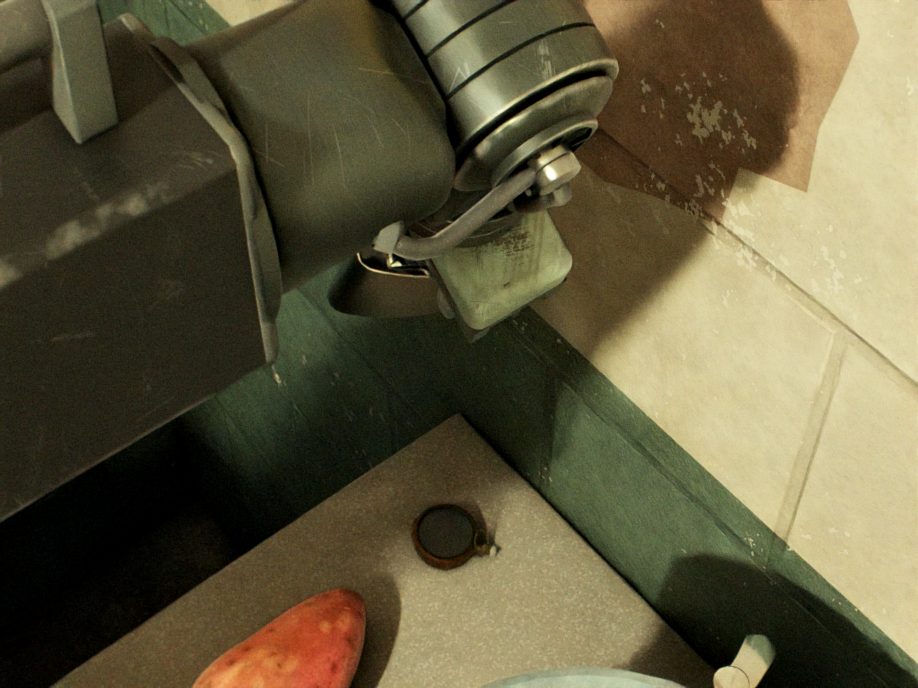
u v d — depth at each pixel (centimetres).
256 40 31.6
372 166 32.8
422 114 33.9
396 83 33.4
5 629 171.3
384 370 107.0
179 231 28.6
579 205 73.1
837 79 53.9
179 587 181.4
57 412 28.8
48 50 26.2
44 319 26.9
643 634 88.1
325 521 90.1
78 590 177.8
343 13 33.1
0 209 26.3
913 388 59.7
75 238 26.4
